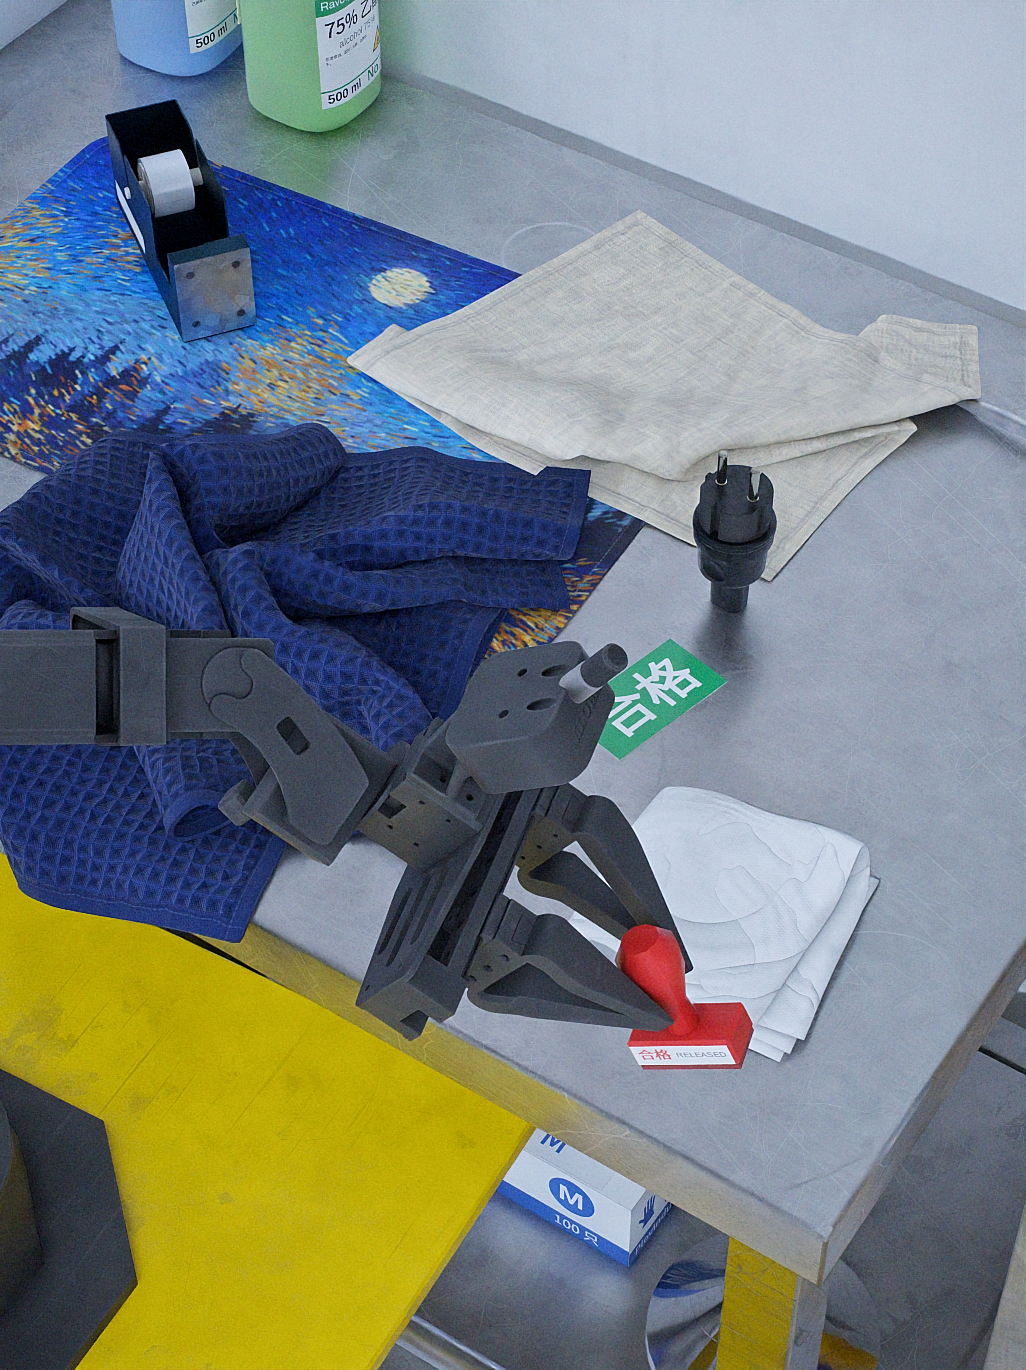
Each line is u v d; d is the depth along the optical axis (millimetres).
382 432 1458
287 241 1570
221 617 1292
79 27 1721
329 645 1287
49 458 1446
